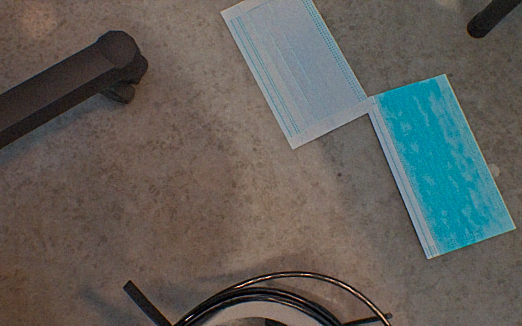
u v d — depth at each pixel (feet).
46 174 1.625
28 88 1.308
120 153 1.641
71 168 1.629
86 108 1.674
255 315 0.985
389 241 1.582
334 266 1.564
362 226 1.592
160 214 1.598
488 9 1.593
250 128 1.661
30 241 1.577
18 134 1.325
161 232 1.585
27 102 1.297
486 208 1.586
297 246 1.577
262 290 1.015
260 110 1.675
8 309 1.532
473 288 1.551
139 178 1.623
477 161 1.624
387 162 1.638
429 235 1.558
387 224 1.593
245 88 1.692
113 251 1.572
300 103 1.668
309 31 1.727
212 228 1.589
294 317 0.982
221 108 1.676
